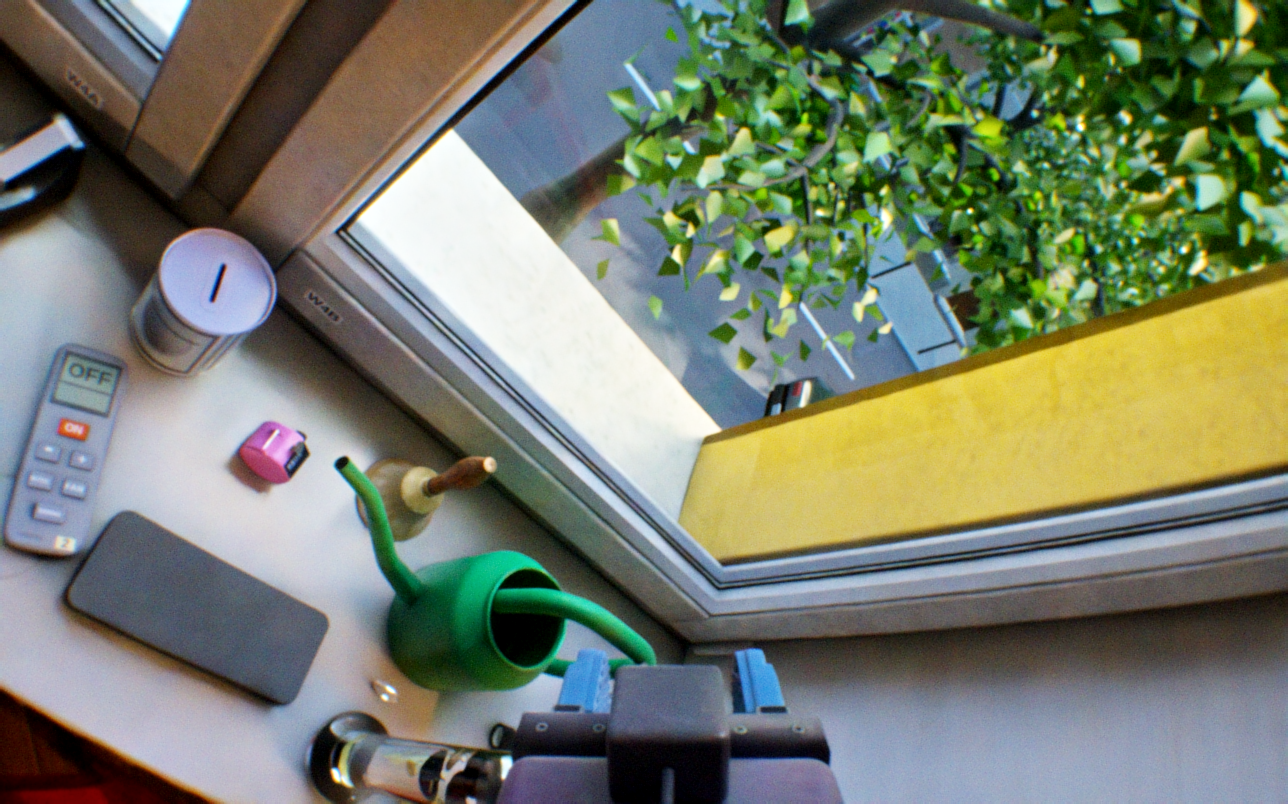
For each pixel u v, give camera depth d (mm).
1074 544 556
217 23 390
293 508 590
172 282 462
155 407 526
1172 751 496
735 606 774
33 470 436
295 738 543
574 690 241
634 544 728
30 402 460
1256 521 464
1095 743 541
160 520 510
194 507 531
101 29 437
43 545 433
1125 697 548
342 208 488
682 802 175
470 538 716
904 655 718
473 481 566
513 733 669
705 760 172
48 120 451
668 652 893
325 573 597
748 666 254
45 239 487
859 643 763
